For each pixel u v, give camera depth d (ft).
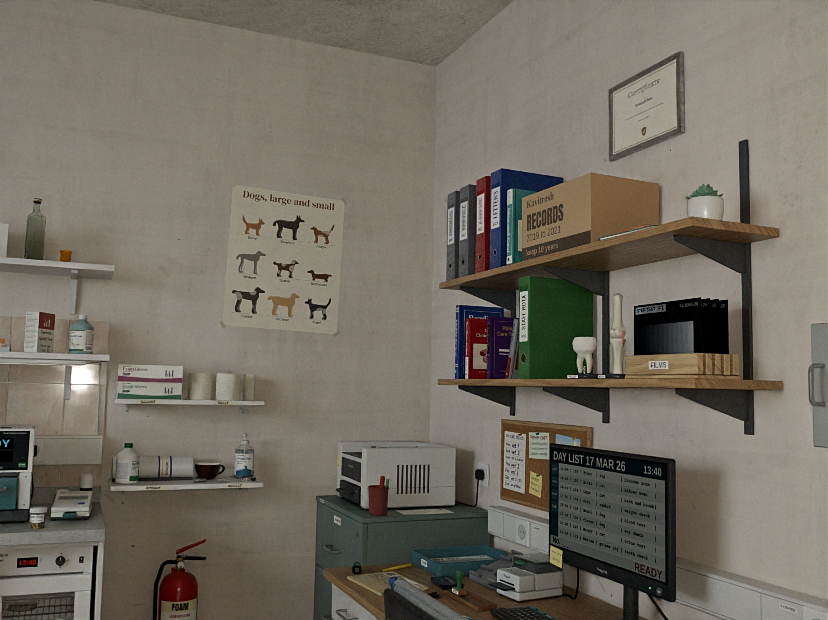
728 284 6.513
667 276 7.202
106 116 10.326
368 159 11.751
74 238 10.057
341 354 11.348
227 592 10.461
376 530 9.217
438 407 11.558
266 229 11.053
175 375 9.858
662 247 6.588
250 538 10.636
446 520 9.578
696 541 6.677
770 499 5.993
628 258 7.172
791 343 5.899
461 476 10.757
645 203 7.223
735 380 5.749
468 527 9.686
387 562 9.239
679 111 7.094
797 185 5.927
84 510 8.563
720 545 6.427
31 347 9.243
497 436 9.912
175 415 10.379
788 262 5.966
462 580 8.410
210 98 10.888
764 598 5.741
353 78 11.757
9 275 9.726
